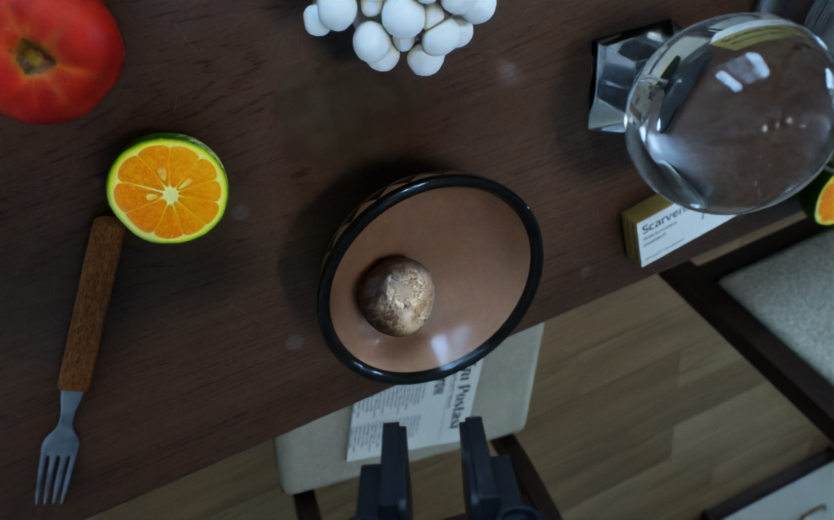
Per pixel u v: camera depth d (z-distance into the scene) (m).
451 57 0.362
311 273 0.402
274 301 0.403
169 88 0.314
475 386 0.942
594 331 1.756
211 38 0.310
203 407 0.426
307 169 0.364
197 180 0.313
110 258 0.330
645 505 2.413
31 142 0.304
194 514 1.549
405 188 0.323
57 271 0.341
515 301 0.402
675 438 2.231
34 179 0.313
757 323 0.767
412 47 0.292
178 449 0.437
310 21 0.273
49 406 0.382
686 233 0.486
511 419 1.025
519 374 0.974
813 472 2.647
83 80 0.250
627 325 1.796
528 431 1.886
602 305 1.711
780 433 2.518
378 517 0.161
